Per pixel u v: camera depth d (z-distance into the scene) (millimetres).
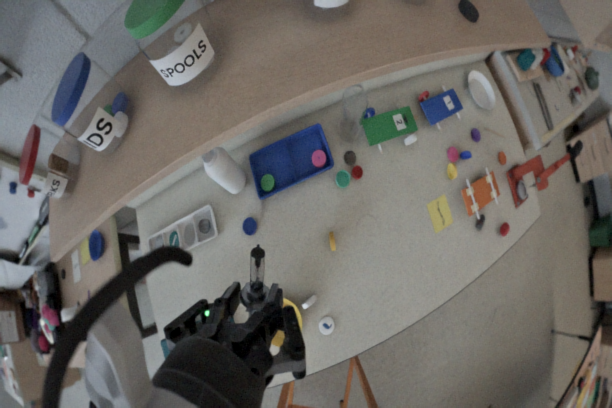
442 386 1095
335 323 556
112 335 65
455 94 588
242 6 267
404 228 574
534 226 1153
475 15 227
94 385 71
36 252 504
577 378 410
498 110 594
